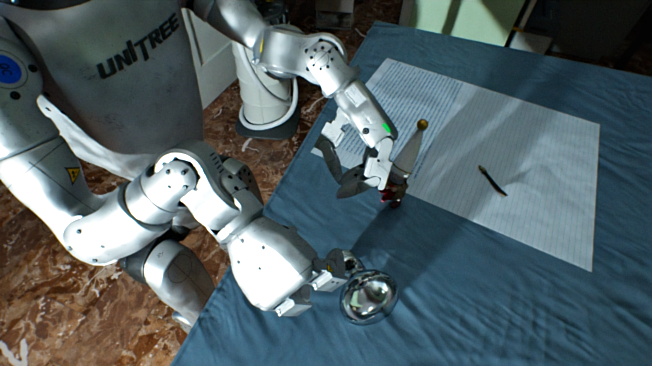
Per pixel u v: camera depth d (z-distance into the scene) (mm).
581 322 467
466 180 619
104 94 395
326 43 384
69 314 1239
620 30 2266
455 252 528
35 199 353
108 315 1242
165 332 1211
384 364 427
